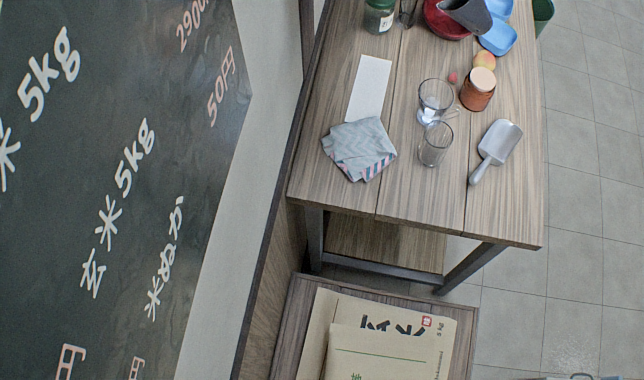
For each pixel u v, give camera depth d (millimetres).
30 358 186
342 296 1241
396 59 1100
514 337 1593
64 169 202
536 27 1865
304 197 962
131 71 250
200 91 368
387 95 1058
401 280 1691
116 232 267
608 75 2075
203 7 334
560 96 2014
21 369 178
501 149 993
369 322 1198
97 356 257
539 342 1580
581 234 1743
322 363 1171
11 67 149
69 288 220
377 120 1002
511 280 1679
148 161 297
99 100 222
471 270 1273
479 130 1021
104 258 256
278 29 630
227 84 435
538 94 1063
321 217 1191
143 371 335
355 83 1070
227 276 599
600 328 1585
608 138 1925
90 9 194
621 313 1603
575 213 1781
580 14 2245
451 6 916
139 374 328
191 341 480
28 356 184
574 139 1921
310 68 962
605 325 1588
